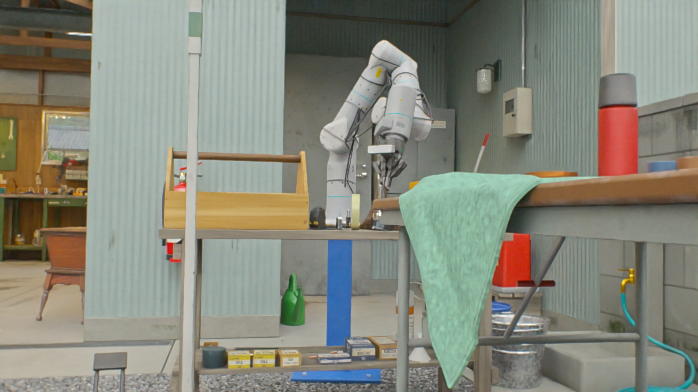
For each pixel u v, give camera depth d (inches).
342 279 101.69
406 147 199.31
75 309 163.90
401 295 45.61
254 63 131.87
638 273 49.68
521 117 152.88
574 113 134.90
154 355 112.50
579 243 132.08
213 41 130.40
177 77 128.74
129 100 126.65
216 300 128.98
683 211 16.13
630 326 114.58
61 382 94.74
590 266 127.74
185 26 129.40
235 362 72.71
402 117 82.56
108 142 125.65
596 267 125.92
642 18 128.40
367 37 210.30
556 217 22.37
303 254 197.96
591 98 128.76
